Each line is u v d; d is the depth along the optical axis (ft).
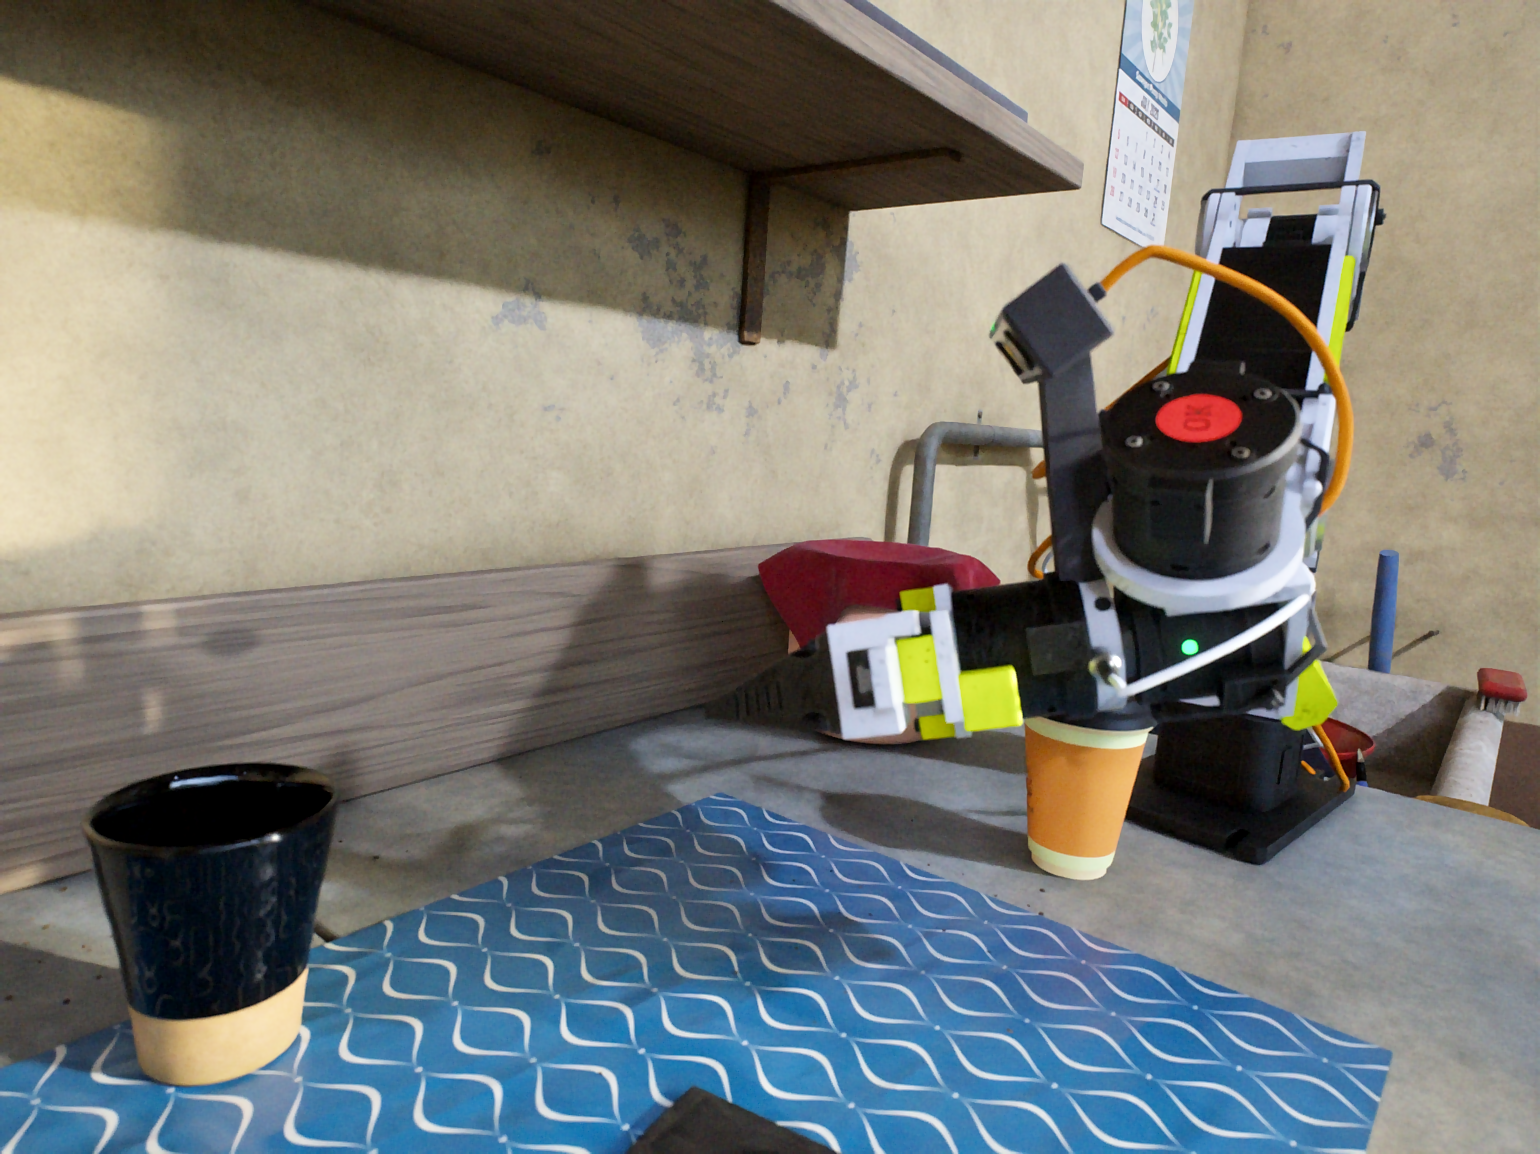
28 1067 1.196
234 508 1.868
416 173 2.056
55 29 1.553
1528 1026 1.512
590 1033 1.331
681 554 2.749
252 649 1.836
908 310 3.637
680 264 2.690
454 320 2.174
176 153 1.708
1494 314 5.599
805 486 3.292
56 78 1.563
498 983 1.431
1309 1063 1.376
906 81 2.019
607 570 2.510
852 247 3.304
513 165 2.235
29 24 1.528
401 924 1.573
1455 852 2.174
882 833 2.061
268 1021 1.210
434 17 1.843
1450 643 5.843
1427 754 5.042
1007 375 4.357
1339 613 6.195
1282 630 1.184
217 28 1.730
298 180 1.873
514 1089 1.213
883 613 2.518
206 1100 1.160
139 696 1.697
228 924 1.132
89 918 1.536
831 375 3.317
